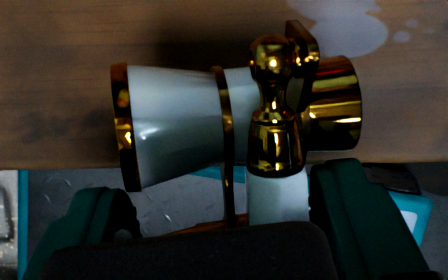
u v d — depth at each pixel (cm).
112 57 20.8
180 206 77.2
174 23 20.1
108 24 20.4
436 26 19.3
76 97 21.5
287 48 10.2
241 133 12.2
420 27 19.4
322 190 11.8
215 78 12.5
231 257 5.8
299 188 11.1
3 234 98.6
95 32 20.5
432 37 19.5
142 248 6.1
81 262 6.0
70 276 5.8
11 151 22.6
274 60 10.1
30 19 20.6
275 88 10.5
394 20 19.4
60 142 22.3
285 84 10.5
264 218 11.2
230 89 12.2
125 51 20.7
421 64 19.9
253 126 10.8
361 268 9.6
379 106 20.6
